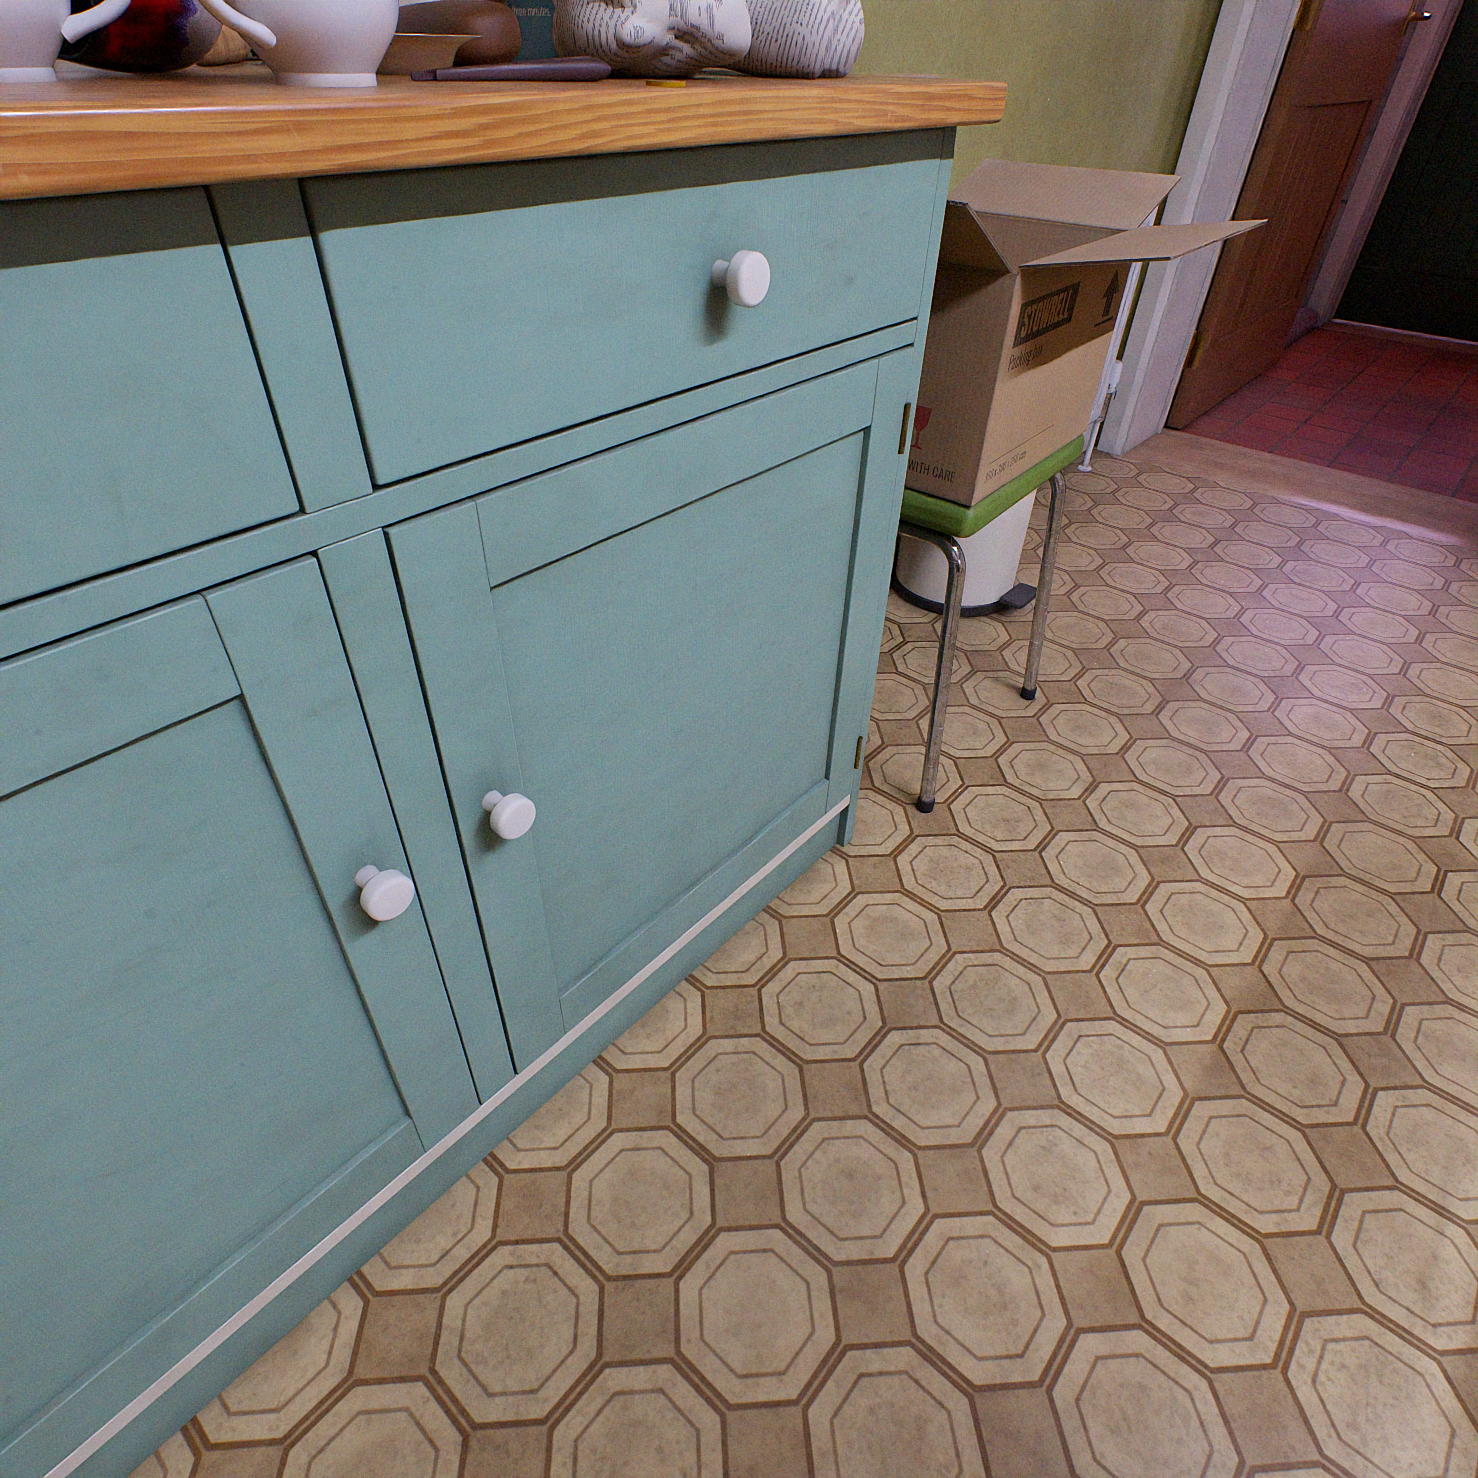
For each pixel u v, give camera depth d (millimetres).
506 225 482
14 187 307
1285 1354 787
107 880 477
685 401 645
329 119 369
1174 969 1115
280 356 426
